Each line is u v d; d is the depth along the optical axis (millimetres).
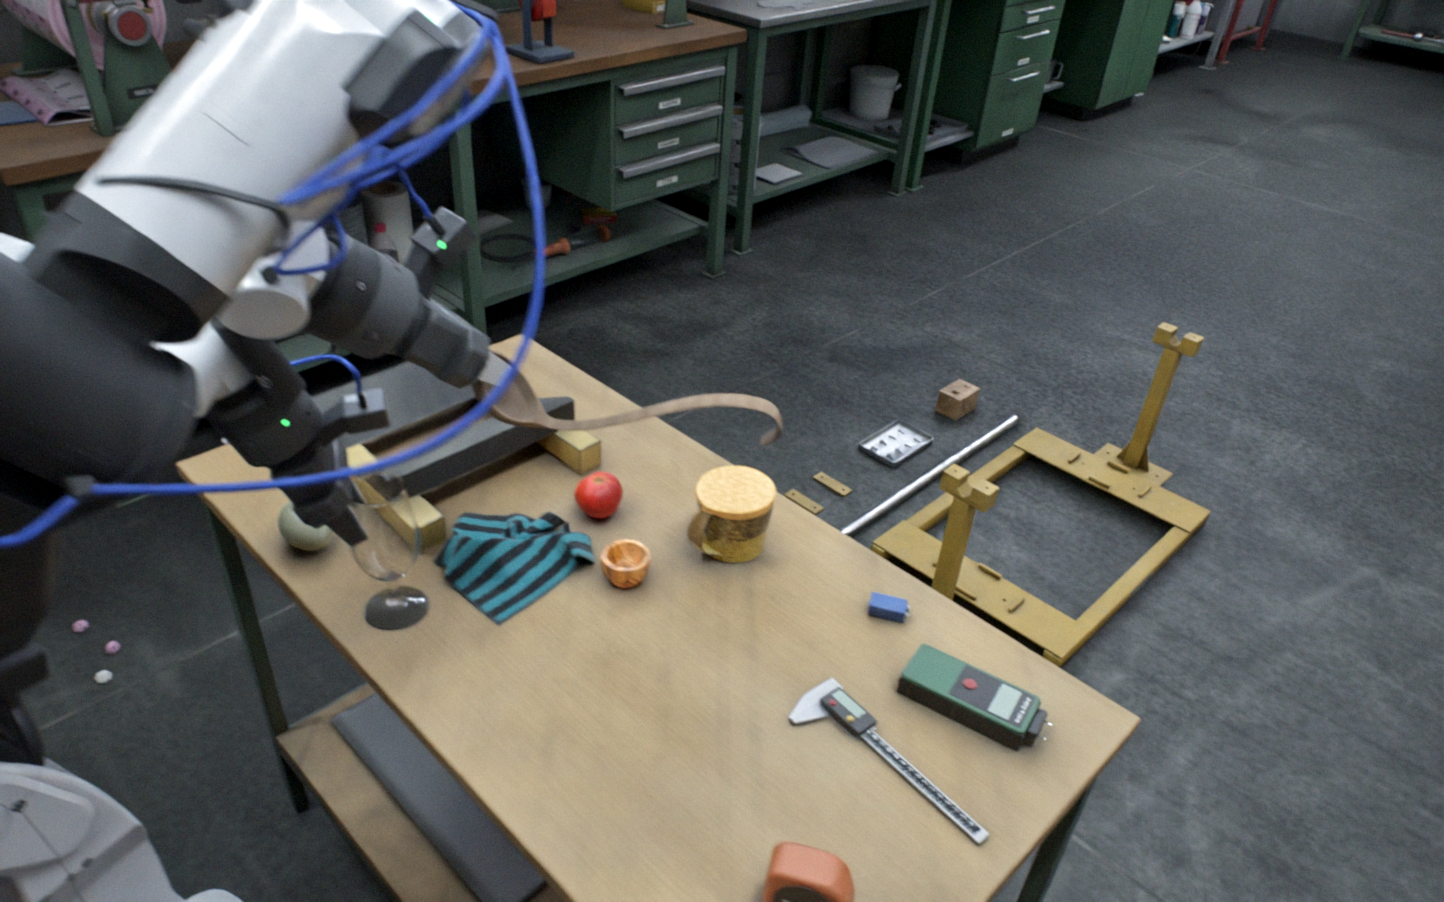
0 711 796
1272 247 4316
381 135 556
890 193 4607
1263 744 2101
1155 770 2033
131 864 929
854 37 4996
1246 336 3620
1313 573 2560
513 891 1511
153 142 512
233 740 1986
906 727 1098
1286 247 4324
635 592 1251
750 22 3498
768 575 1289
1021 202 4611
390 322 849
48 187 2125
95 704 2042
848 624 1223
